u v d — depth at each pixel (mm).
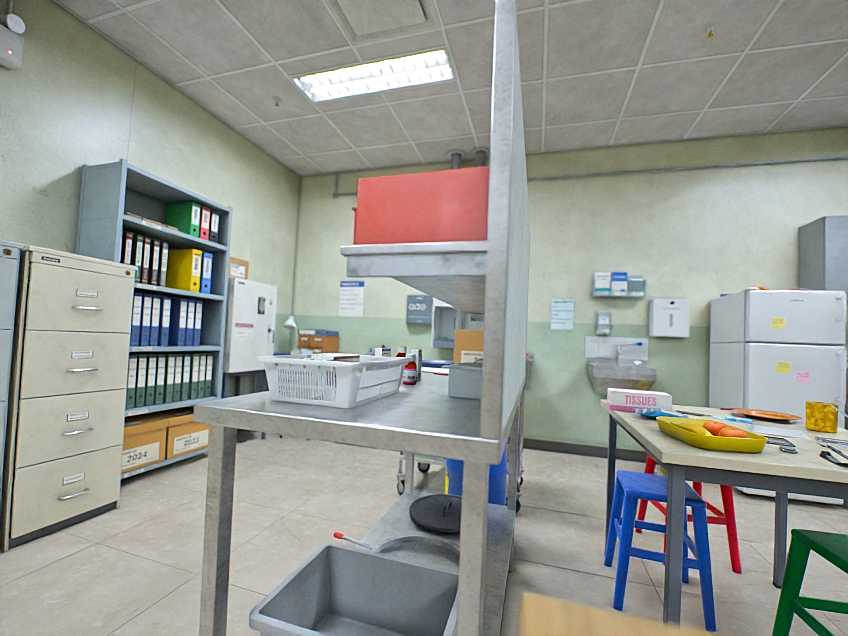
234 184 3469
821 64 2325
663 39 2218
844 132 2935
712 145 3205
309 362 695
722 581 1584
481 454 525
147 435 2388
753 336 2533
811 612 1400
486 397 527
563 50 2348
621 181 3405
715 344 3017
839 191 2929
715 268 3157
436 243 559
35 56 2047
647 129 3153
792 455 938
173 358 2597
